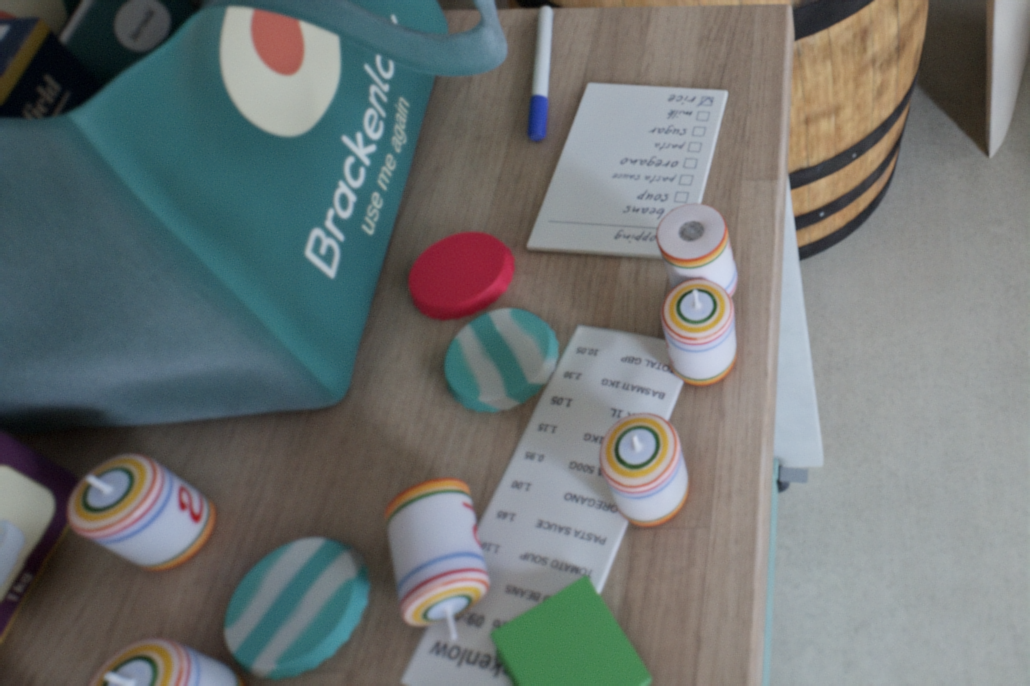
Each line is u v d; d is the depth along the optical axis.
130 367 0.521
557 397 0.581
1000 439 1.503
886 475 1.473
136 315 0.486
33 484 0.519
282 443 0.571
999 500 1.444
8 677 0.499
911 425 1.521
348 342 0.592
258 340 0.518
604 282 0.632
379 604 0.513
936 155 1.863
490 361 0.587
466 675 0.490
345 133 0.621
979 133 1.895
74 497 0.496
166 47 0.434
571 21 0.792
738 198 0.672
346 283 0.597
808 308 1.659
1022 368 1.577
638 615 0.505
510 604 0.510
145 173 0.435
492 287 0.621
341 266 0.594
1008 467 1.475
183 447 0.572
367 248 0.626
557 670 0.474
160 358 0.518
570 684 0.471
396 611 0.511
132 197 0.431
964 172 1.835
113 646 0.506
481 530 0.535
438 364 0.599
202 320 0.496
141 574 0.528
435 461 0.560
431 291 0.619
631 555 0.524
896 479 1.468
